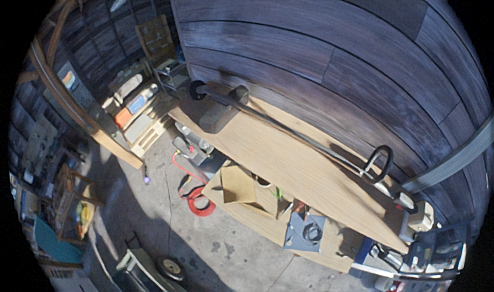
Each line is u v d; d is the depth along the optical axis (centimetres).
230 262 133.6
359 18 20.6
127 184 174.6
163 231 146.6
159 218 155.2
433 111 19.2
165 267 98.5
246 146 59.1
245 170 99.7
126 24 158.6
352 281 103.4
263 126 64.3
